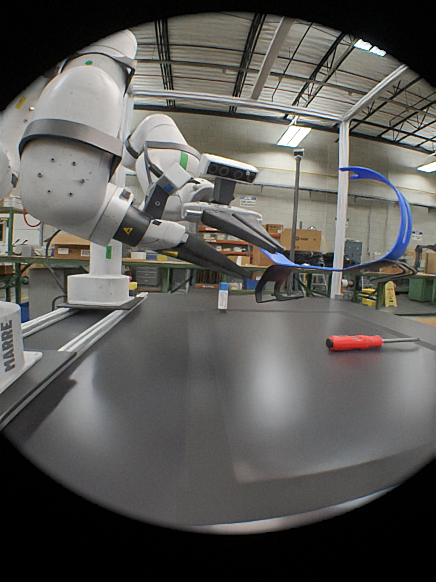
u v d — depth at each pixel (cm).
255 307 81.3
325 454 18.3
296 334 52.9
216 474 16.1
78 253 227.0
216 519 12.1
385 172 823.6
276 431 21.4
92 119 19.4
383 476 15.1
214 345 43.8
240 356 39.3
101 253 62.1
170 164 45.1
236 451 18.6
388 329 59.2
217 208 36.6
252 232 31.0
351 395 27.9
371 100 87.4
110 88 20.3
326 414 24.1
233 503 13.5
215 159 34.3
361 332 56.1
